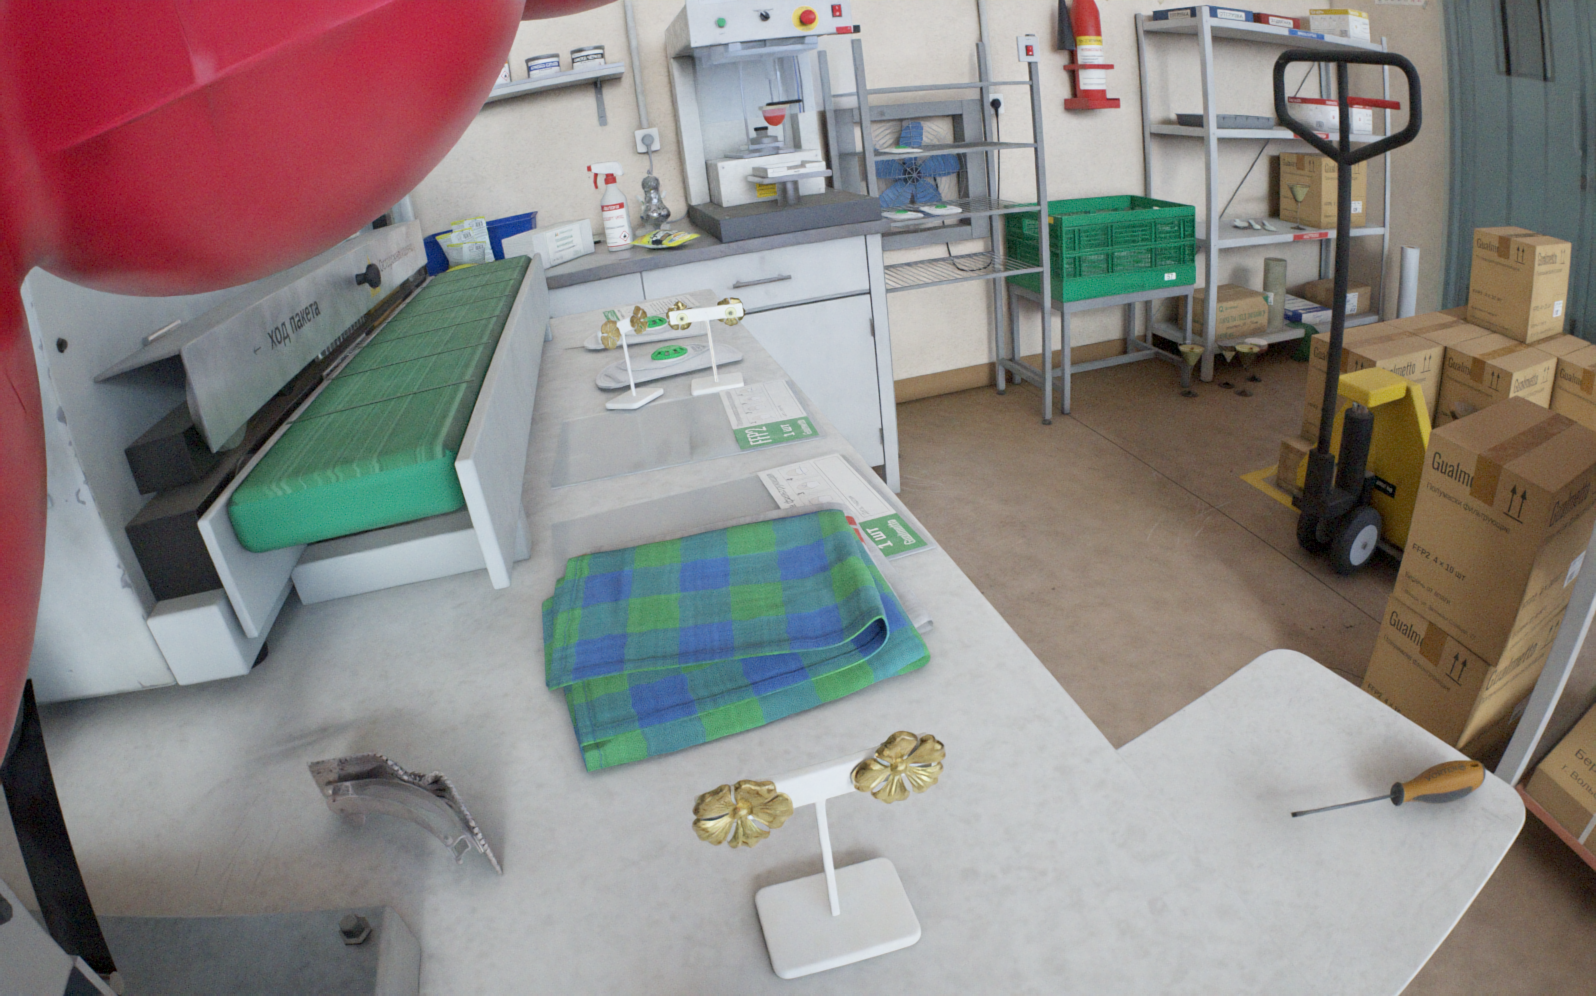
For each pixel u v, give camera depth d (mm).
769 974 229
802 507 491
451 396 477
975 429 2743
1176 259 2654
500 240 2188
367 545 480
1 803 278
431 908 257
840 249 2065
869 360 2203
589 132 2421
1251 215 3160
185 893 250
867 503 516
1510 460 869
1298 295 3396
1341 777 517
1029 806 281
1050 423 2707
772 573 424
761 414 684
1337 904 415
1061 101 2762
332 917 221
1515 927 733
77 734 345
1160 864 244
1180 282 2685
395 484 393
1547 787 767
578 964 236
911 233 2717
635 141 2470
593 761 324
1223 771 558
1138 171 2947
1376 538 1629
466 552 491
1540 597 878
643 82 2403
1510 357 1647
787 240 1992
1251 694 628
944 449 2624
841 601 392
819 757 322
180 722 361
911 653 360
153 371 409
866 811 292
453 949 240
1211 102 2464
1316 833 477
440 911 256
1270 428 2464
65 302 312
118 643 352
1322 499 1593
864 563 413
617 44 2334
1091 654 1602
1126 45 2732
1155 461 2359
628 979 230
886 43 2538
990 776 299
